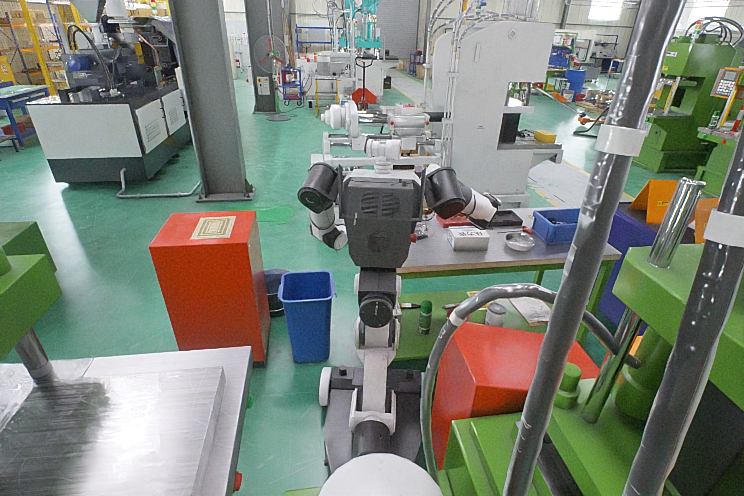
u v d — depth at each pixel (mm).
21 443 834
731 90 4641
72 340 2497
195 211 4257
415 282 3180
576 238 305
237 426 961
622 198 4929
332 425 1832
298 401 2146
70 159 4611
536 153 3685
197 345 2192
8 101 5867
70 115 4382
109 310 2769
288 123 8131
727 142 4515
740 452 590
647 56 250
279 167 5627
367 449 1535
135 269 3236
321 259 3454
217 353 1169
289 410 2094
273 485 1746
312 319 2209
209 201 4481
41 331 2560
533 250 2014
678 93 5873
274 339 2564
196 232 1997
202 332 2154
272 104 9004
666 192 2344
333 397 1972
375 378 1770
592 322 713
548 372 346
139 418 901
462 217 2334
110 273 3175
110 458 814
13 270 887
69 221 3973
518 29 3117
